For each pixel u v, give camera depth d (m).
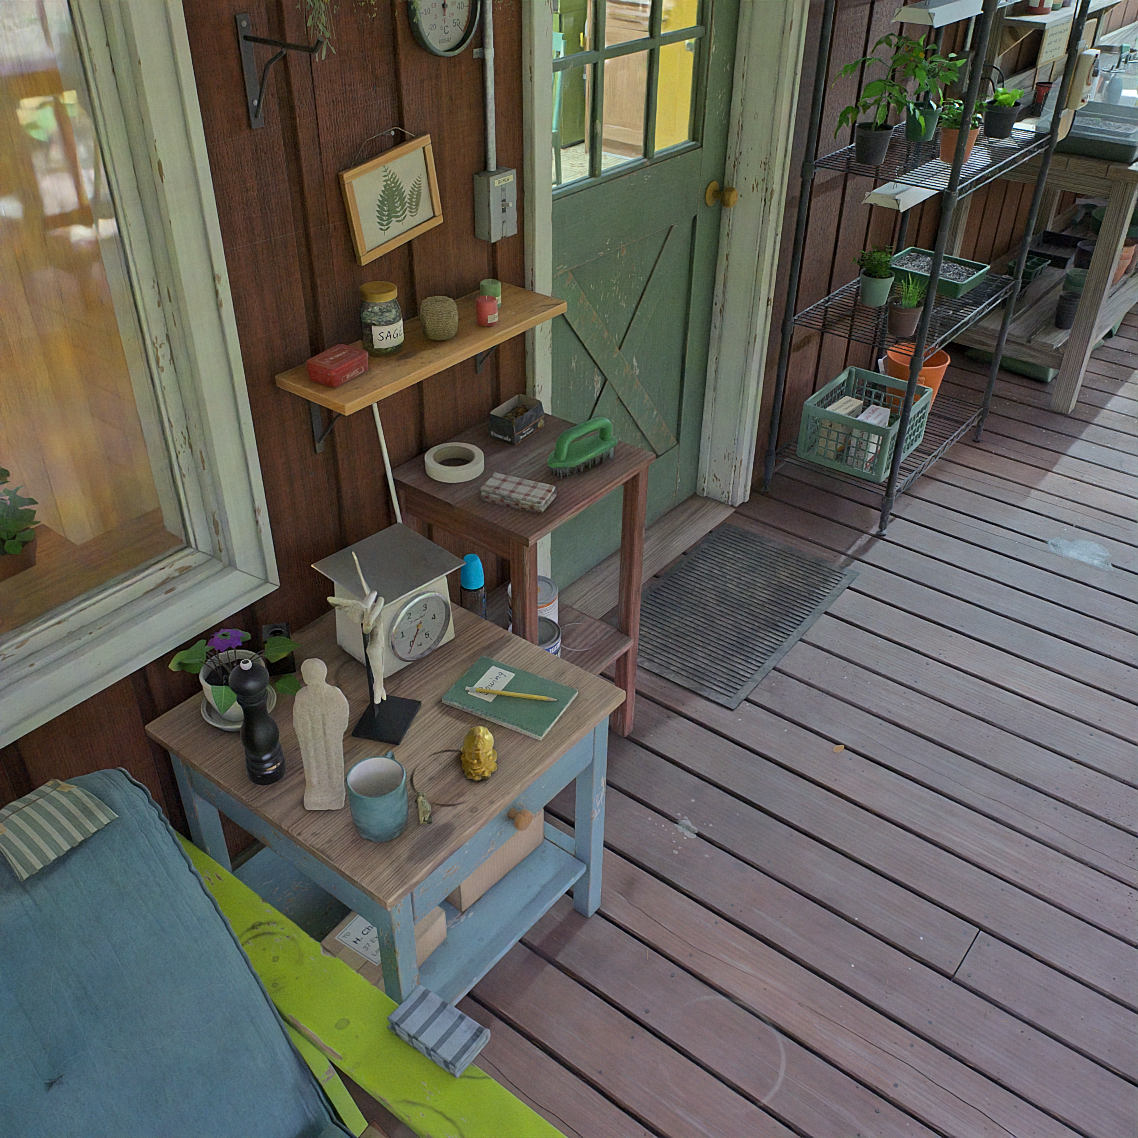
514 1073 1.903
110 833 1.250
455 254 2.049
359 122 1.761
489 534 2.010
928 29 3.336
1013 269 4.405
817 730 2.615
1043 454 3.737
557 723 1.808
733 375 3.202
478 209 2.036
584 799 1.993
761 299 3.055
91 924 1.219
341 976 1.485
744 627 2.928
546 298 2.099
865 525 3.357
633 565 2.309
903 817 2.394
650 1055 1.934
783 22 2.666
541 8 1.950
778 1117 1.852
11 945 1.161
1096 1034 1.979
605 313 2.741
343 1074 1.898
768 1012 2.006
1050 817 2.400
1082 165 3.572
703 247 2.974
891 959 2.101
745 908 2.193
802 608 2.997
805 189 2.967
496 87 1.976
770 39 2.693
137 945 1.252
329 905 1.997
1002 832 2.363
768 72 2.734
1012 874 2.271
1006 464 3.676
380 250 1.870
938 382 3.597
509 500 2.006
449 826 1.625
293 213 1.736
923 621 2.967
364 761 1.600
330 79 1.688
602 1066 1.916
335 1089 1.505
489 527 1.983
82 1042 1.201
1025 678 2.780
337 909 1.990
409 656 1.905
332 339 1.882
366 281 1.897
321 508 2.011
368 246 1.855
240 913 1.566
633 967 2.080
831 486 3.545
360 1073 1.373
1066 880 2.260
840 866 2.282
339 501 2.051
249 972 1.371
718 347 3.180
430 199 1.930
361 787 1.621
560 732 1.790
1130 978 2.074
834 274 3.438
